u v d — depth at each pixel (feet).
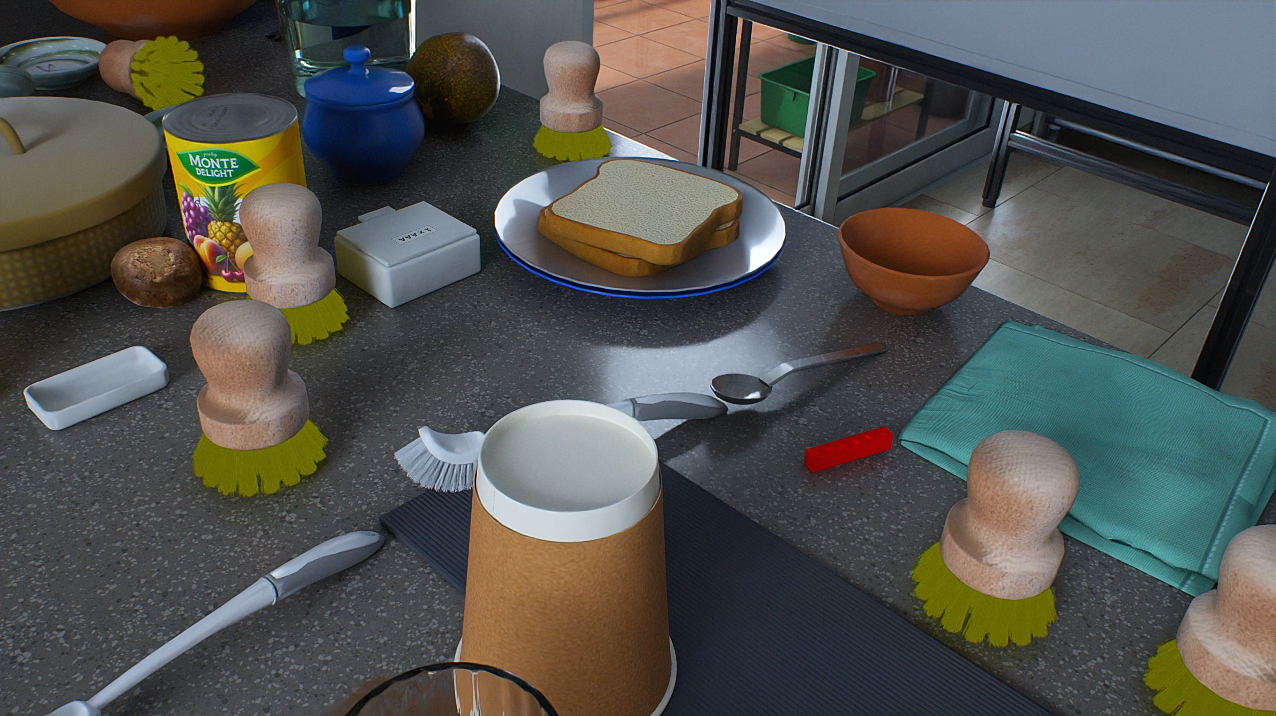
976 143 10.405
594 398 1.971
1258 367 7.725
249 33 3.530
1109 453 1.881
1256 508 1.790
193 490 1.714
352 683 1.423
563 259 2.300
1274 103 4.085
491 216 2.546
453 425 1.885
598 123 2.793
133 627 1.482
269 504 1.697
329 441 1.832
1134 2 4.288
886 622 1.544
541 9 5.529
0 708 1.364
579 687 1.284
